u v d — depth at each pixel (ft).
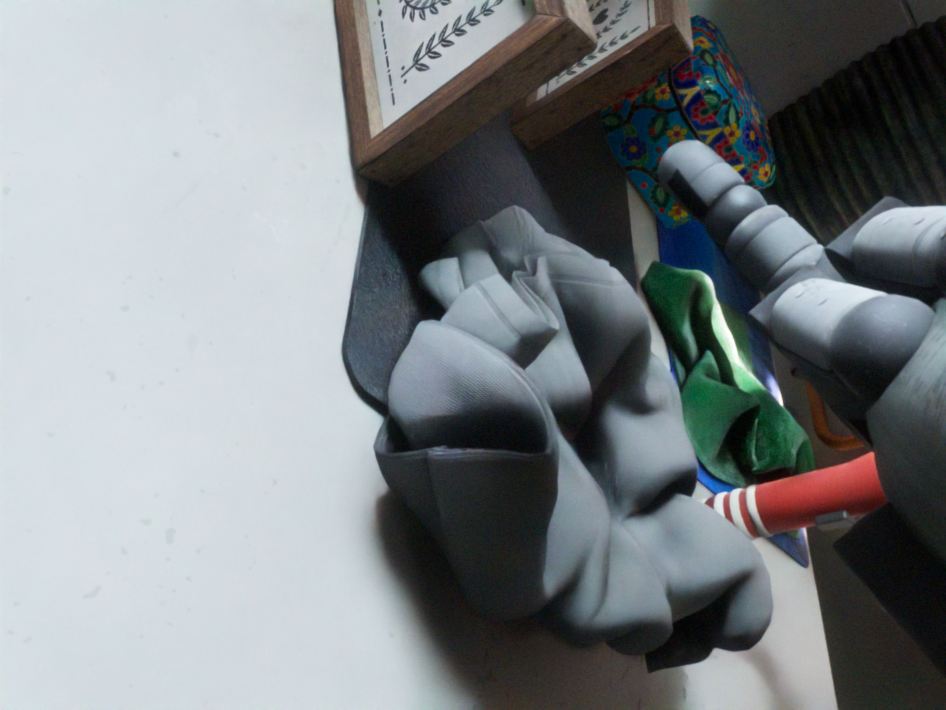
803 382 3.548
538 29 0.827
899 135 1.804
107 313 0.668
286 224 0.879
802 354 0.512
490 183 1.266
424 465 0.760
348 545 0.788
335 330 0.882
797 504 1.271
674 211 1.851
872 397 0.430
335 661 0.727
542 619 0.866
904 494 0.438
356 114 1.011
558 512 0.839
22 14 0.702
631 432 1.040
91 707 0.551
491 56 0.866
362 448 0.851
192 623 0.632
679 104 1.676
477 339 0.771
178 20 0.855
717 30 1.790
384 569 0.815
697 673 1.264
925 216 0.477
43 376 0.606
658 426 1.097
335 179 0.975
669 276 1.636
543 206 1.391
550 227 1.383
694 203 0.741
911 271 0.469
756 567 1.003
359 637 0.759
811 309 0.500
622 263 1.588
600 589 0.845
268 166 0.888
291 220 0.887
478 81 0.872
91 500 0.602
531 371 0.895
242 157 0.860
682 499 1.072
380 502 0.844
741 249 0.714
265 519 0.722
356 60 1.036
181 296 0.734
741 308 2.172
